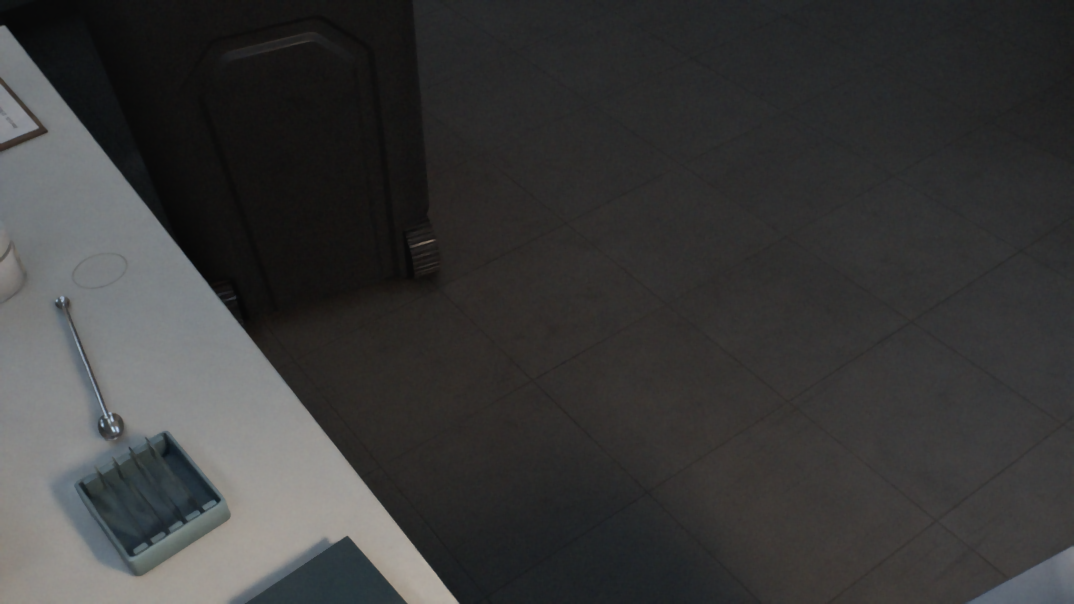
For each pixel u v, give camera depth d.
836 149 2.573
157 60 1.804
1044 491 1.849
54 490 0.814
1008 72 2.766
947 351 2.091
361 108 2.005
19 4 3.091
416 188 2.154
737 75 2.825
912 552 1.778
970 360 2.071
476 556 1.818
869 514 1.835
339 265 2.186
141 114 1.864
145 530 0.779
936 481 1.876
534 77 2.872
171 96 1.850
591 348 2.149
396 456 1.981
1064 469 1.879
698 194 2.479
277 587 0.727
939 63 2.813
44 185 1.094
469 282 2.308
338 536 0.771
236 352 0.909
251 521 0.784
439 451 1.983
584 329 2.188
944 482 1.873
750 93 2.762
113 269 0.995
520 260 2.350
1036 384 2.020
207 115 1.897
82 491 0.787
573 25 3.055
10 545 0.781
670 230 2.394
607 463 1.943
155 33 1.776
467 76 2.893
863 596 1.725
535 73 2.886
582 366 2.116
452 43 3.020
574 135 2.672
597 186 2.521
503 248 2.381
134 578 0.755
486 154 2.636
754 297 2.227
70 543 0.779
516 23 3.080
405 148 2.082
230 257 2.082
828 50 2.888
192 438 0.844
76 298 0.969
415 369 2.134
